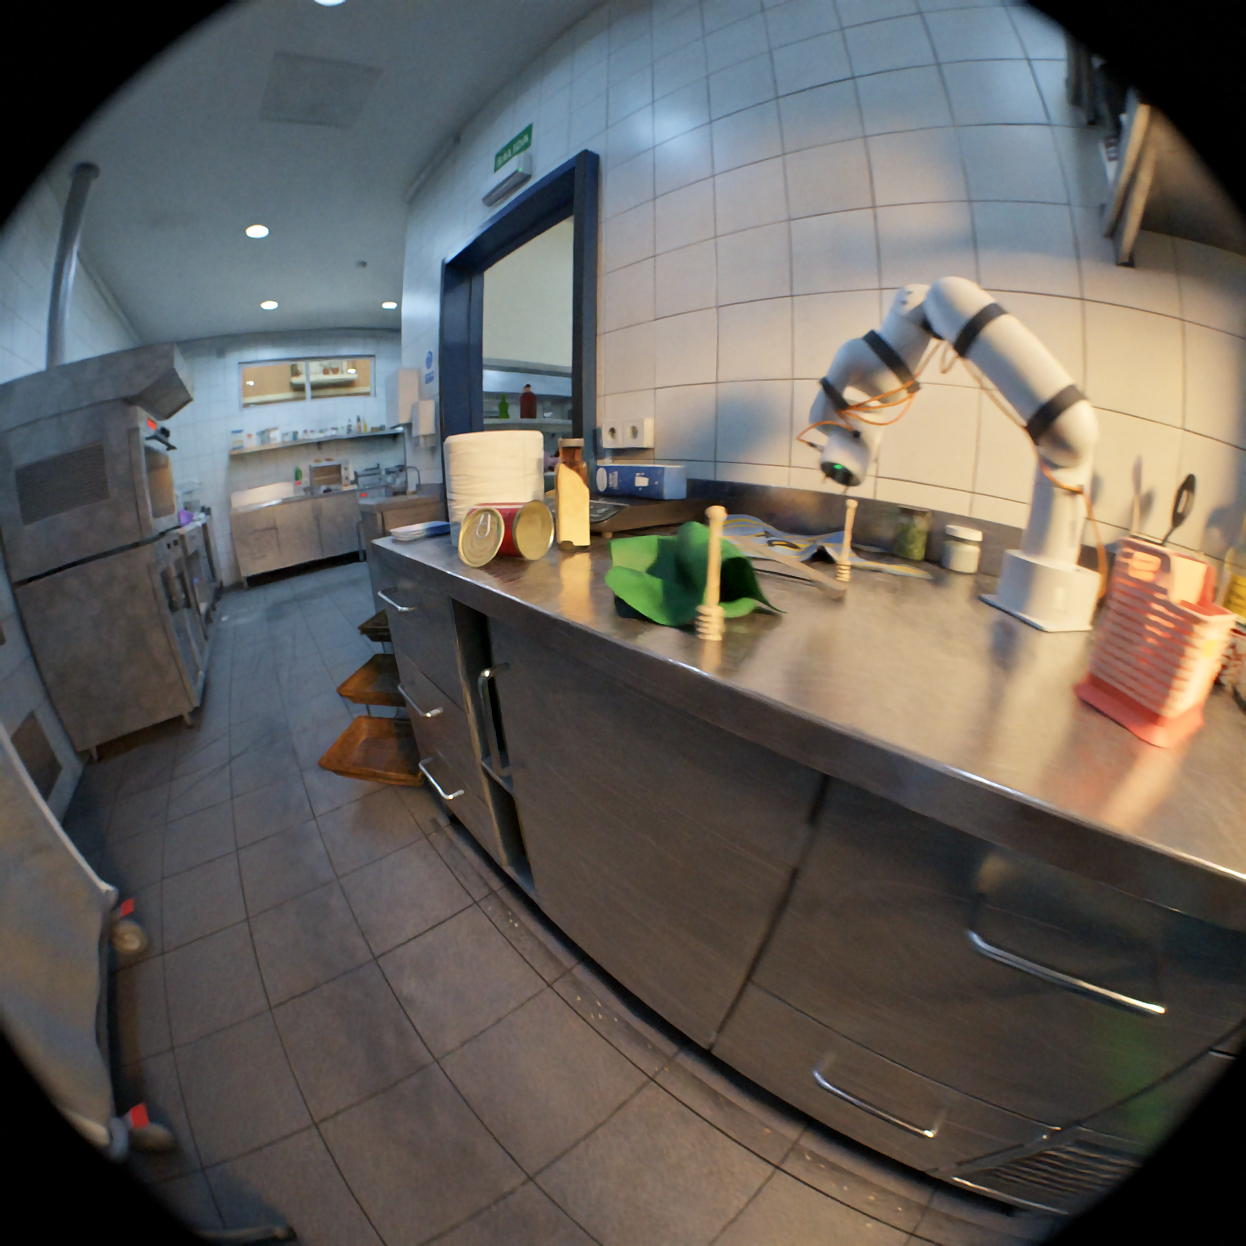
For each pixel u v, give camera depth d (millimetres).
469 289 1696
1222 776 122
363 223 1974
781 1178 346
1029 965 142
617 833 482
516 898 974
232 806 1099
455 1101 483
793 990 344
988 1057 189
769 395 877
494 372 4864
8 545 620
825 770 259
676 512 882
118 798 948
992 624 408
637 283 1003
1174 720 170
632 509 794
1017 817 171
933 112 351
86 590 961
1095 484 467
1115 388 384
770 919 345
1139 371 338
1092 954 137
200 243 1391
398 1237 204
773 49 445
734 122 622
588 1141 439
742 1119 468
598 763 466
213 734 1449
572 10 589
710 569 352
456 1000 693
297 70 527
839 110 466
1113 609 233
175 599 1497
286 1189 209
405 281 2007
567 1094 526
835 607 451
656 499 891
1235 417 218
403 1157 353
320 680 1990
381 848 1074
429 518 2133
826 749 255
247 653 2260
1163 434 342
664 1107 504
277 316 3064
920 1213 206
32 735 688
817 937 308
